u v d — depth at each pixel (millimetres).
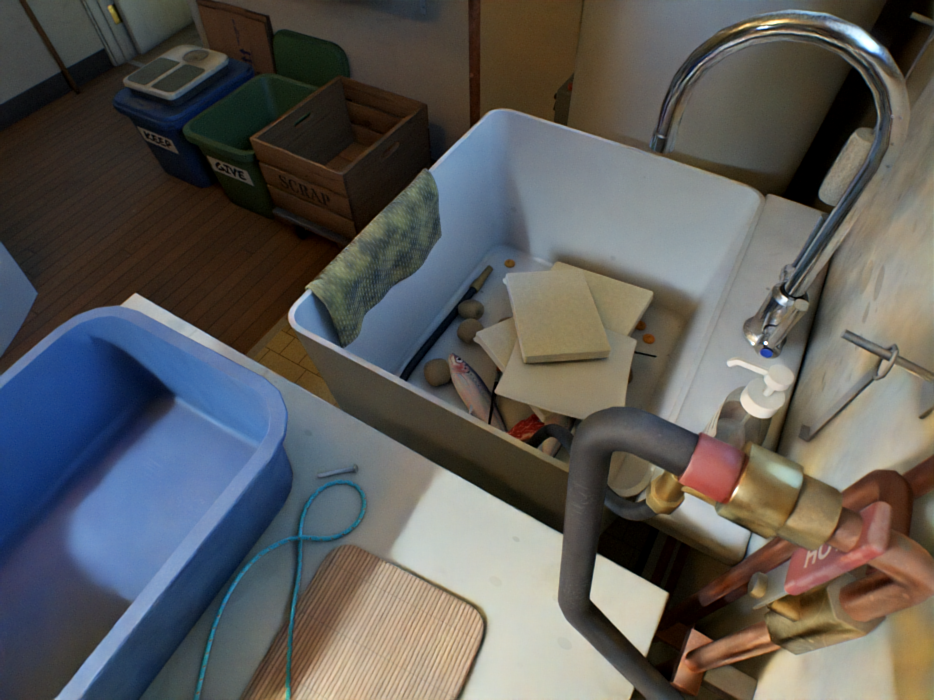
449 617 437
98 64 2762
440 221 971
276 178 1804
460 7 1627
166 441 531
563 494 643
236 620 440
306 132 1896
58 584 454
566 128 949
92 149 2400
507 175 1084
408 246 873
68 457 509
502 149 1043
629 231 1025
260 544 476
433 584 455
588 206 1035
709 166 1002
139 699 407
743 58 841
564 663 420
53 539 476
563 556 293
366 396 756
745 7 784
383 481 508
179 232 2071
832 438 457
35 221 2127
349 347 871
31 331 1803
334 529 483
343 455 524
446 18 1678
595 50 999
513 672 417
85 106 2612
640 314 1032
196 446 528
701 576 715
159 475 511
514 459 640
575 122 1158
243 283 1913
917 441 319
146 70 2011
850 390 361
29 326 1816
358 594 448
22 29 2414
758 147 970
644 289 1058
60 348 469
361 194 1719
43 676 414
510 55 1658
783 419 619
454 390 1007
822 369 574
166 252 2010
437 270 1032
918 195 516
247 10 2070
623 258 1075
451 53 1759
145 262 1982
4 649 424
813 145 1392
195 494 500
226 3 2110
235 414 502
